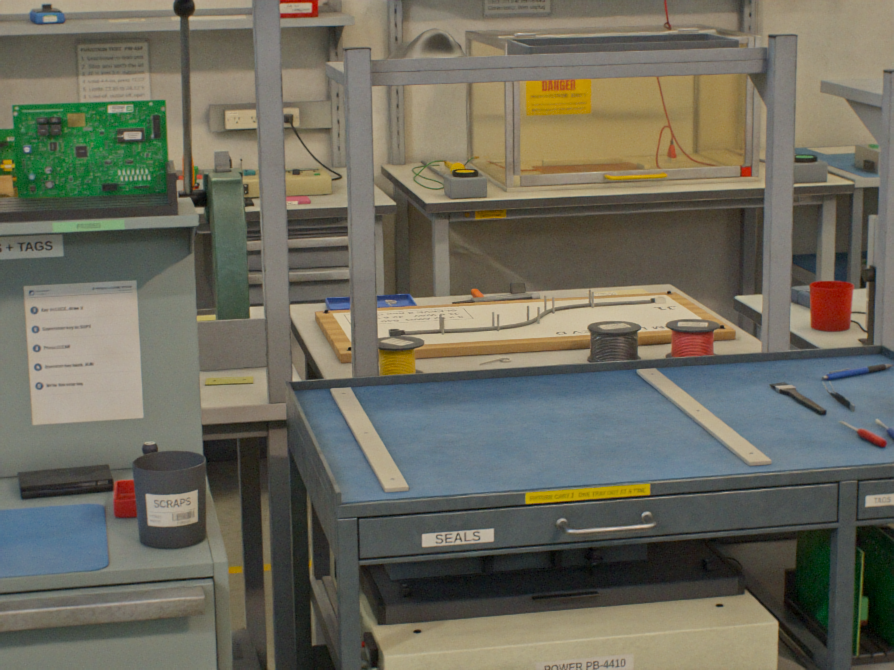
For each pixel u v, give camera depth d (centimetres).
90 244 260.8
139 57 564.9
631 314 362.5
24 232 245.1
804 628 269.3
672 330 334.0
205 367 307.0
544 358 337.2
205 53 568.7
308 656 297.7
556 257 602.7
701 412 271.9
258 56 297.9
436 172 557.2
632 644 248.9
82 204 250.1
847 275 547.6
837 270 585.5
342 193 528.0
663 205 529.0
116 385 265.7
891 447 255.5
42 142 254.7
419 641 247.6
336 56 571.2
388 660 243.1
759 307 375.4
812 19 601.4
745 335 352.1
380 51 578.3
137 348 265.1
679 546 273.6
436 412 276.5
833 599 252.3
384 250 591.9
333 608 283.7
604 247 604.9
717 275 614.0
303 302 518.4
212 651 231.1
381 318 362.6
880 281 322.4
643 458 252.4
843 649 253.3
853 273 545.4
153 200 252.5
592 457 253.2
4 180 532.0
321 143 581.0
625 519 243.4
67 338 263.0
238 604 474.8
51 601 224.8
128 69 565.0
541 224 599.4
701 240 610.4
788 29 600.6
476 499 239.1
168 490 233.4
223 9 561.7
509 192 524.8
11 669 226.9
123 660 229.2
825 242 540.1
